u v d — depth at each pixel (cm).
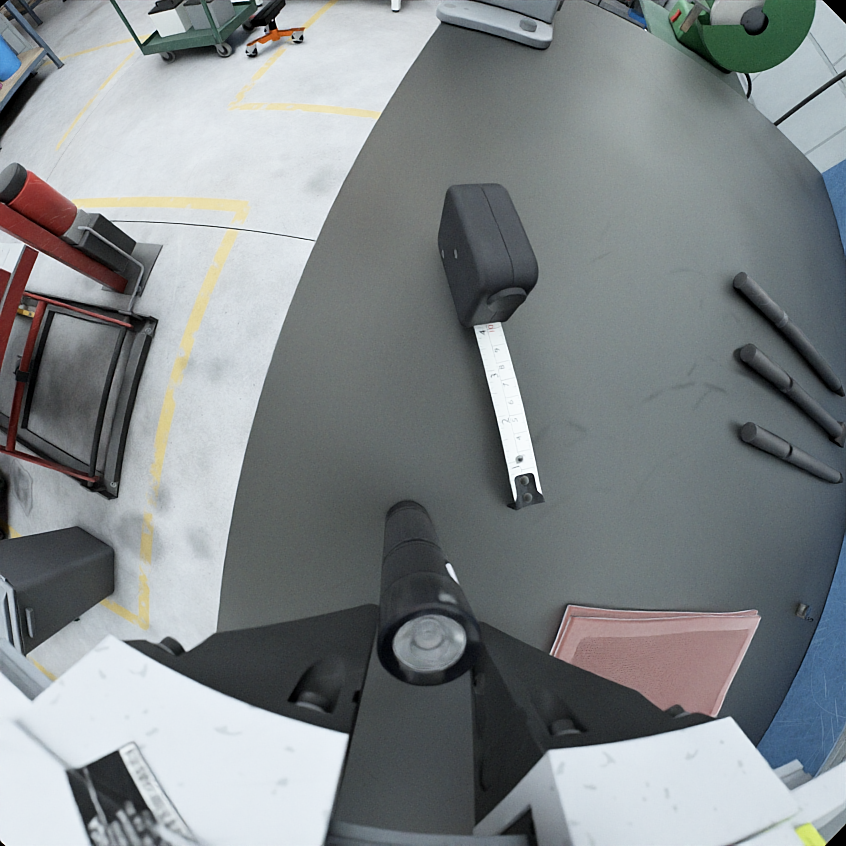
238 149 106.7
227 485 103.6
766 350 21.0
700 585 19.7
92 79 99.3
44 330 94.9
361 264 18.5
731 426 20.2
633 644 18.1
